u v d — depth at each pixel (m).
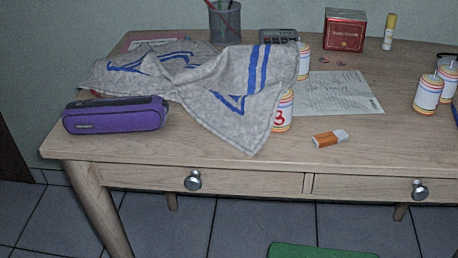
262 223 1.408
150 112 0.620
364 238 1.343
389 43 0.885
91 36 1.052
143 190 1.520
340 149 0.612
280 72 0.673
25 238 1.335
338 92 0.743
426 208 1.439
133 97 0.646
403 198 0.685
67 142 0.635
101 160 0.623
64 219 1.416
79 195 0.738
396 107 0.705
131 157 0.612
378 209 1.446
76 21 1.018
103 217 0.785
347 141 0.628
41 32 1.046
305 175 0.662
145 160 0.614
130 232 1.376
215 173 0.675
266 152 0.609
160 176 0.693
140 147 0.622
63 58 1.109
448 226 1.364
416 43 0.940
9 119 1.310
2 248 1.291
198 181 0.652
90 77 0.799
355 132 0.646
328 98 0.726
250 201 1.492
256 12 0.972
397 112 0.692
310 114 0.685
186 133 0.648
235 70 0.682
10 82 1.186
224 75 0.717
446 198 0.676
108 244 0.866
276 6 0.956
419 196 0.628
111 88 0.760
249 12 0.974
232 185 0.693
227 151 0.611
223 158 0.599
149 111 0.620
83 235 1.359
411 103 0.716
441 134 0.641
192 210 1.459
